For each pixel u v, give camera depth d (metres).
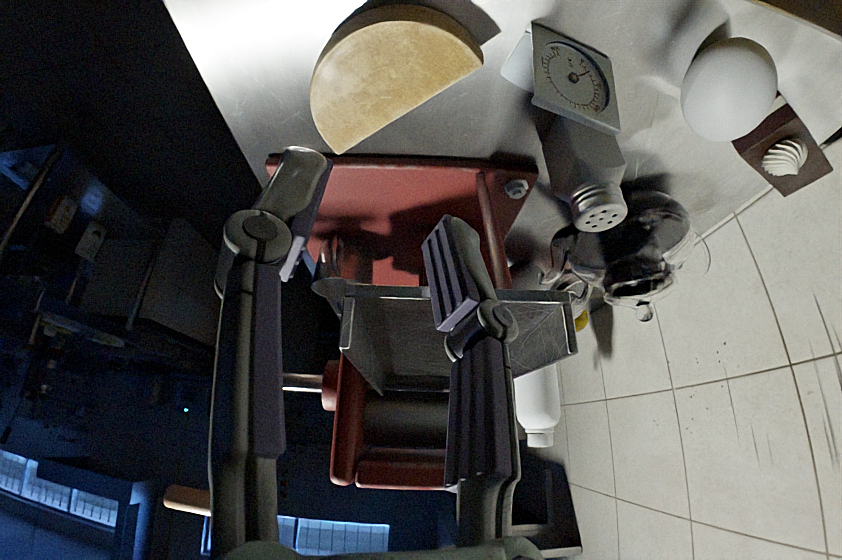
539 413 0.549
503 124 0.267
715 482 0.342
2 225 1.871
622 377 0.584
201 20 0.186
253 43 0.205
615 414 0.593
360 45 0.184
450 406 0.069
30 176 1.103
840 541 0.178
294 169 0.074
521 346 0.146
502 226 0.388
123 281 1.639
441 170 0.305
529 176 0.305
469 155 0.303
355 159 0.306
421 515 3.282
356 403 0.306
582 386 0.732
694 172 0.293
